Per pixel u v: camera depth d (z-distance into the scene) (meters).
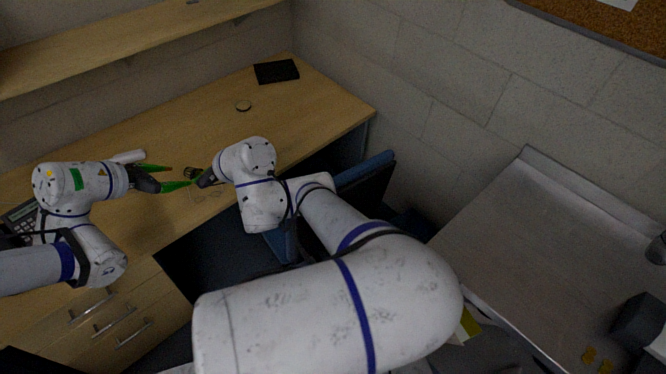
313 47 1.726
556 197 1.088
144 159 1.322
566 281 0.917
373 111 1.541
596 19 0.837
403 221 1.819
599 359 0.801
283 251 1.411
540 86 1.026
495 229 1.008
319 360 0.293
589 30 0.856
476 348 1.430
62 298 0.991
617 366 0.793
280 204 0.853
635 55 0.816
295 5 1.657
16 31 1.051
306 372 0.292
